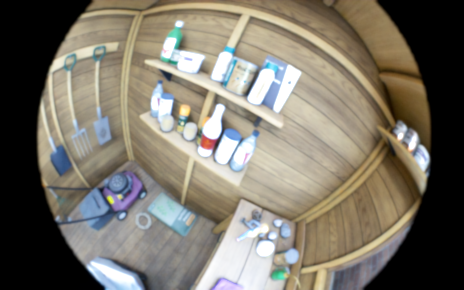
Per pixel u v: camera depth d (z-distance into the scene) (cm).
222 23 47.0
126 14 36.7
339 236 40.4
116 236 63.4
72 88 29.3
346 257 22.5
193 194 122.6
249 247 59.4
